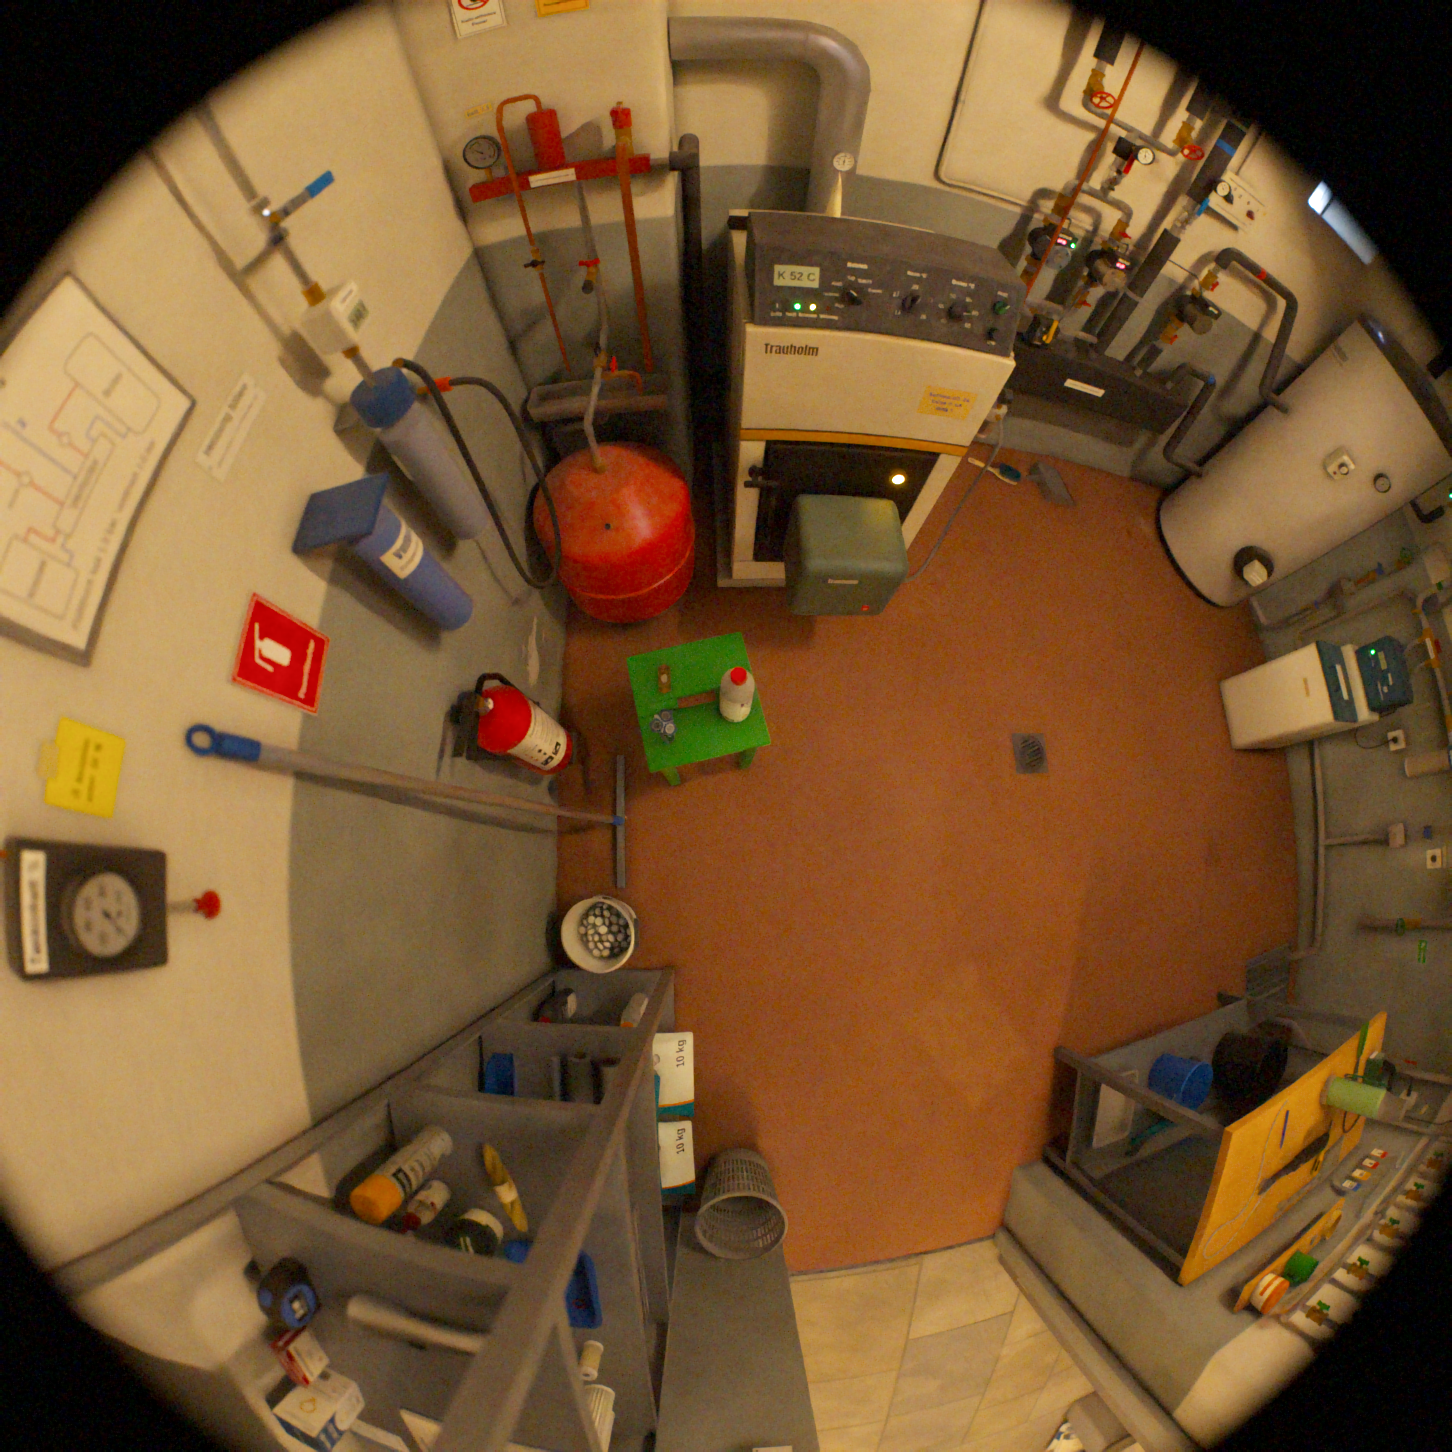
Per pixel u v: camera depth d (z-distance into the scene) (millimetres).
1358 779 1204
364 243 425
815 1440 466
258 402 363
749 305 749
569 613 1789
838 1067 1503
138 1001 251
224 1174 279
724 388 1768
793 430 1014
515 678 1323
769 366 828
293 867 508
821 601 1305
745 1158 1377
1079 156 546
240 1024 376
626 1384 492
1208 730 1701
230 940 388
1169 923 1556
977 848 1628
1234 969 1501
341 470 553
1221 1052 1240
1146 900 1577
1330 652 1121
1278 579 1407
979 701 1722
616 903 1465
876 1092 1482
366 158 320
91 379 137
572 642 1768
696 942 1584
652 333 1090
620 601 1475
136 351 171
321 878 561
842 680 1736
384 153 346
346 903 609
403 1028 704
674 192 742
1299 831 1578
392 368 487
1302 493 992
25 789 163
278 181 212
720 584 1775
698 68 509
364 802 672
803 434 1021
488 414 1010
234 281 249
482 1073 955
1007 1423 1012
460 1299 263
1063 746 1690
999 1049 1497
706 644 1284
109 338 134
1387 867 996
